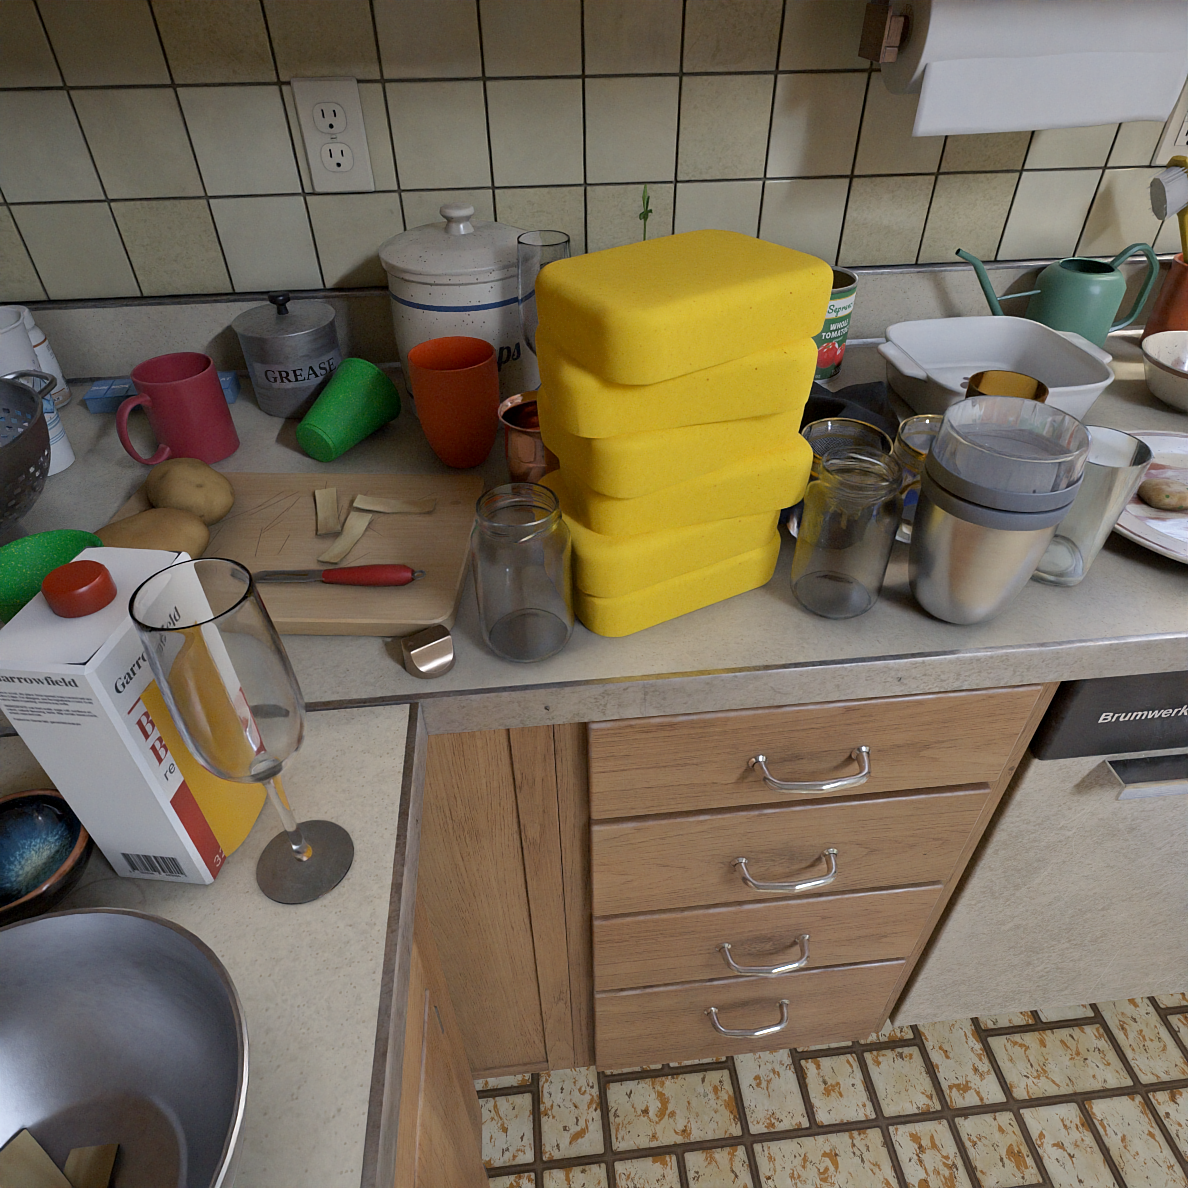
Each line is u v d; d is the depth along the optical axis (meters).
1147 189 1.033
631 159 0.947
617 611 0.631
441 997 0.819
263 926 0.462
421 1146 0.573
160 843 0.454
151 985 0.395
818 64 0.906
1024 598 0.686
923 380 0.896
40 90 0.846
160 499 0.714
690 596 0.660
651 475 0.561
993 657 0.636
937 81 0.792
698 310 0.495
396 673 0.621
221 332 1.013
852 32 0.890
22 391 0.749
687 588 0.652
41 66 0.833
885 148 0.969
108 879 0.485
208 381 0.833
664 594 0.642
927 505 0.609
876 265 1.059
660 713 0.636
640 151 0.942
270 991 0.433
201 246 0.957
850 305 0.974
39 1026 0.390
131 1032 0.397
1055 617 0.666
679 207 0.987
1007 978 1.103
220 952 0.450
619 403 0.530
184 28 0.825
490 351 0.817
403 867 0.490
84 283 0.969
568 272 0.540
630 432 0.547
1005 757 0.756
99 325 0.992
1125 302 1.118
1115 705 0.730
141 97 0.859
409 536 0.732
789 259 0.553
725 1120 1.181
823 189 0.991
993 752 0.749
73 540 0.592
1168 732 0.765
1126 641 0.642
